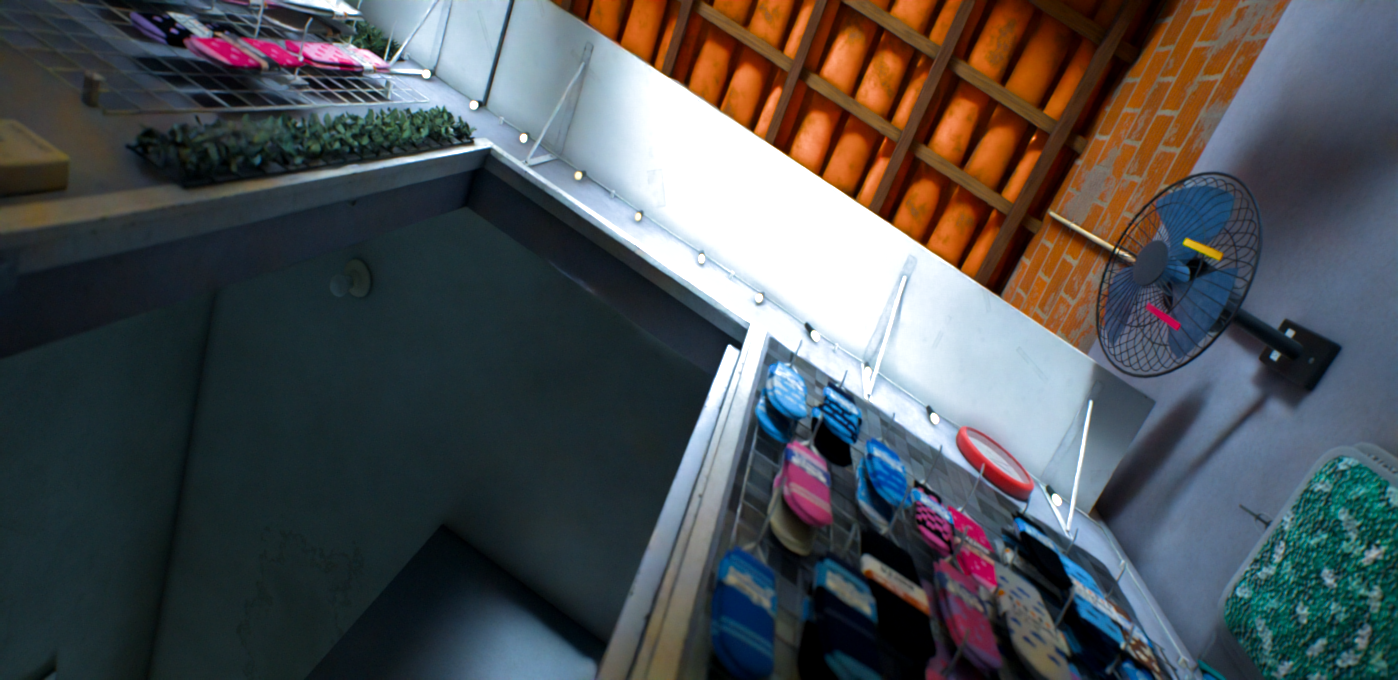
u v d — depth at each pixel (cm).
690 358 178.8
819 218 188.2
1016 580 103.5
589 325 231.0
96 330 219.3
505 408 244.5
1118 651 103.1
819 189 186.6
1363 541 119.0
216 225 99.3
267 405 267.0
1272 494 145.1
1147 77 278.6
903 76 330.7
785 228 190.7
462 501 256.6
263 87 135.0
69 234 78.2
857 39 327.7
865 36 327.0
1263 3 220.2
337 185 122.3
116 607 276.3
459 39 198.2
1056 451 187.1
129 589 279.2
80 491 237.7
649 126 192.9
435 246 237.2
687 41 350.5
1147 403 179.9
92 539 251.0
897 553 100.3
